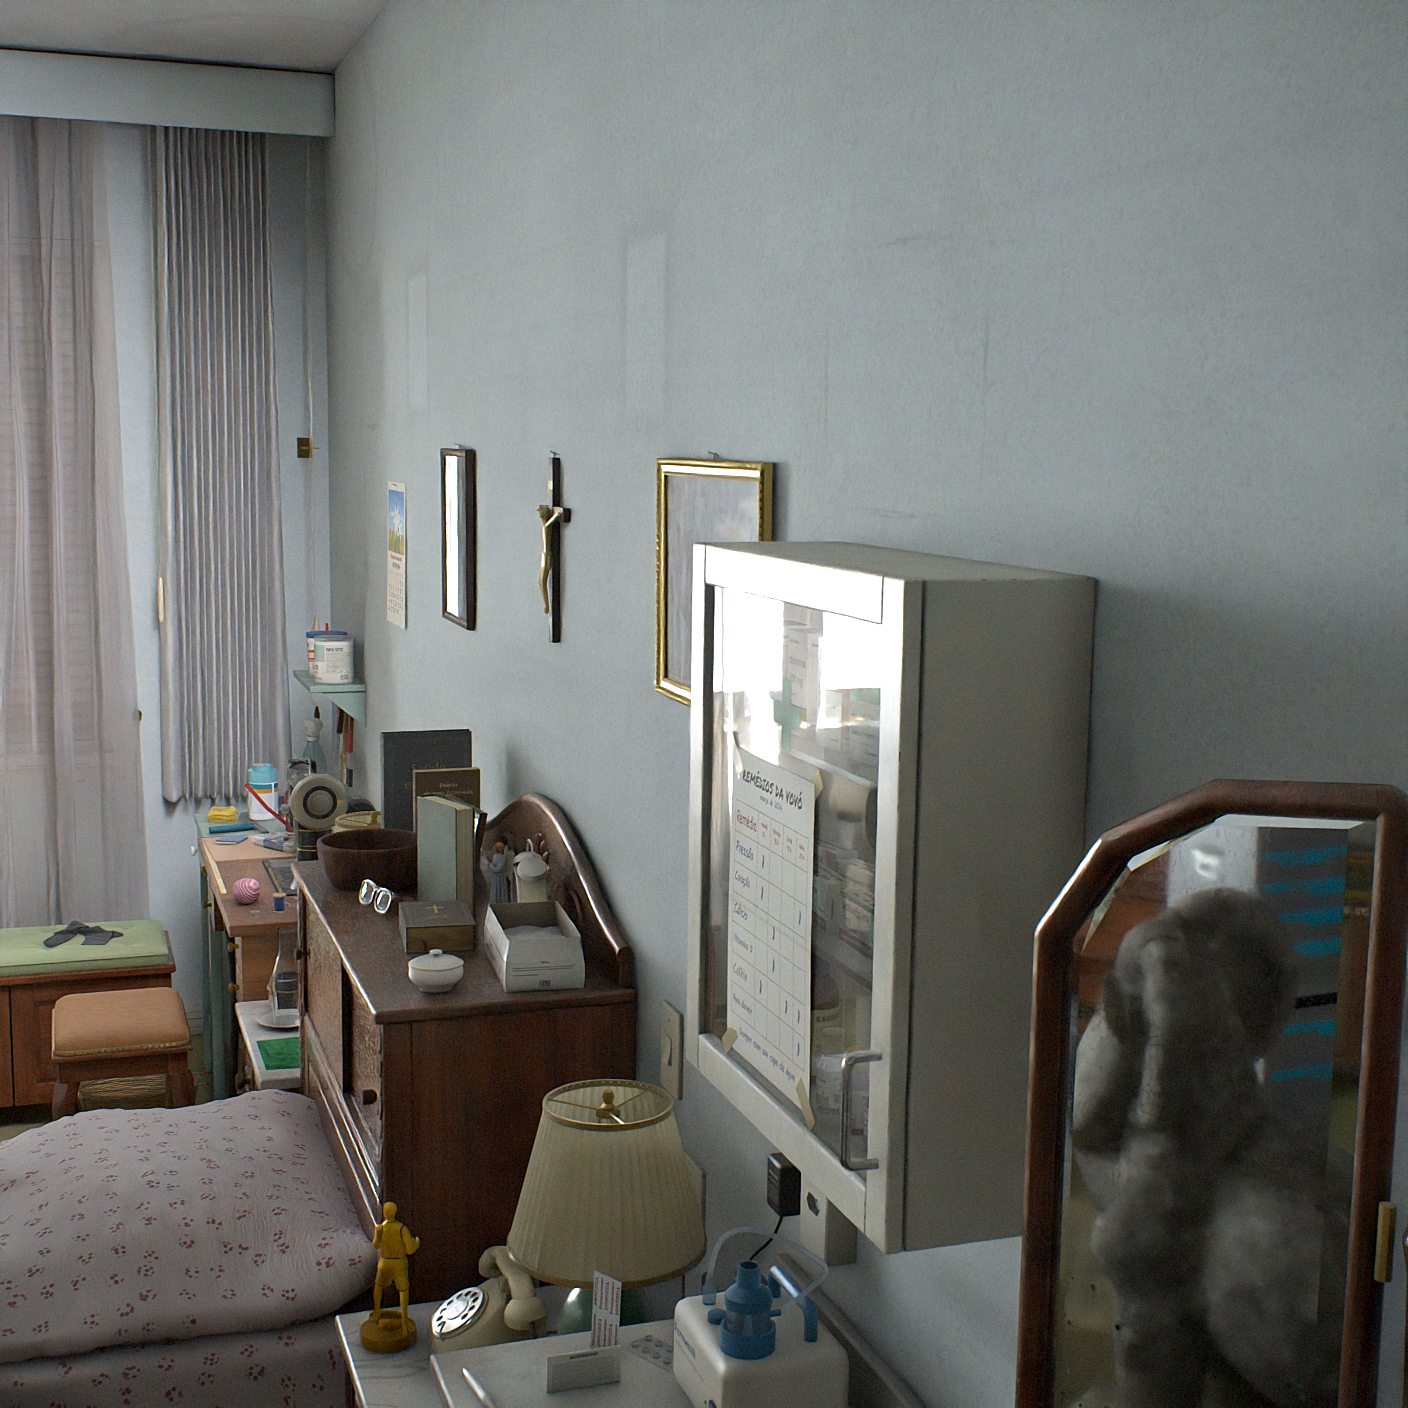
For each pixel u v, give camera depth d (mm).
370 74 4616
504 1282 2430
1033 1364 1294
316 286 5455
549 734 3132
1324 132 1191
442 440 3911
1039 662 1457
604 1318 2015
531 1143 2657
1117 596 1441
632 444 2632
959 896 1463
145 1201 2773
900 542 1808
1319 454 1206
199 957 5612
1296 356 1225
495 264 3398
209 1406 2578
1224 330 1299
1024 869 1479
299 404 5485
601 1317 2018
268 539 5441
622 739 2725
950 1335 1759
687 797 2450
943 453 1714
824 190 1956
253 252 5311
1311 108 1202
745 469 2158
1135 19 1392
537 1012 2633
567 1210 2174
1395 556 1140
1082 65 1464
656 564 2493
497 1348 2029
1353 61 1162
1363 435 1165
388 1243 2465
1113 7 1420
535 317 3132
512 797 3406
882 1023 1475
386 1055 2569
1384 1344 1173
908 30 1755
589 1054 2668
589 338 2824
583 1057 2665
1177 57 1342
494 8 3341
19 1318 2558
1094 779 1482
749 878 1762
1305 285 1214
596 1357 1948
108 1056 4228
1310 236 1207
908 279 1772
